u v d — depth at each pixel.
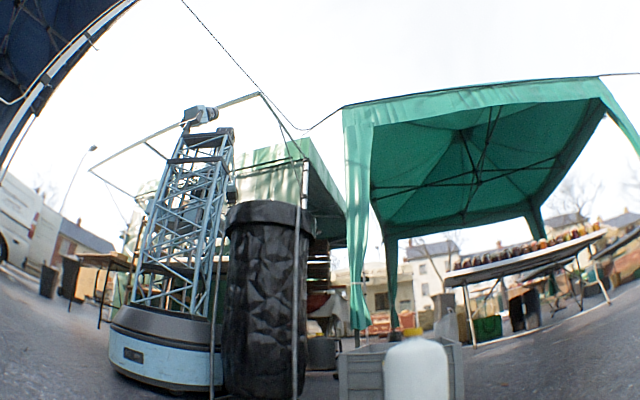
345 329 11.261
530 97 1.908
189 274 0.918
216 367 0.732
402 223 4.898
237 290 0.762
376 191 3.886
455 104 2.105
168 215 1.147
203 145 1.357
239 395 0.589
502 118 3.078
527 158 3.347
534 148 3.118
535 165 3.413
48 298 2.039
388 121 2.210
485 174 4.006
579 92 1.764
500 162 3.763
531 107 2.657
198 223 1.142
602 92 1.660
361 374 0.706
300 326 0.774
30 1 0.804
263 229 0.852
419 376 0.487
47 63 1.480
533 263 2.109
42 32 1.183
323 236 5.447
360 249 1.721
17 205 2.311
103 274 1.852
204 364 0.700
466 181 4.097
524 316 2.079
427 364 0.500
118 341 0.612
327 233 5.363
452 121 2.920
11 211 2.139
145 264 0.914
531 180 3.775
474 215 4.532
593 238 1.687
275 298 0.755
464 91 2.143
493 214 4.376
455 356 0.649
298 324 0.766
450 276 2.131
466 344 2.249
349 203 1.908
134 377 0.552
